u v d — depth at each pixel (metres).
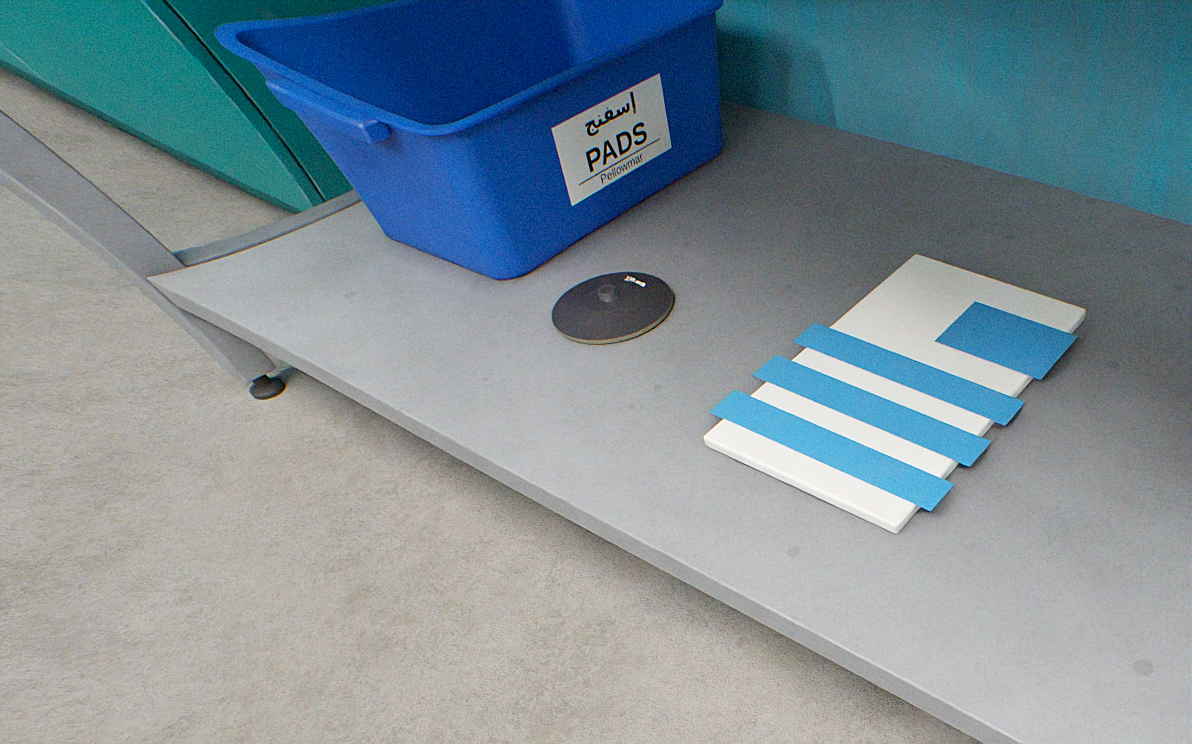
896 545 0.670
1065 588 0.640
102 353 1.108
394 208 0.916
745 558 0.665
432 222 0.892
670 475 0.723
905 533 0.677
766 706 0.766
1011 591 0.639
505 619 0.832
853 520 0.687
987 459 0.728
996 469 0.720
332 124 0.796
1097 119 0.973
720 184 1.034
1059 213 0.974
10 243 1.238
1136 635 0.613
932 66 1.036
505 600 0.847
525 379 0.808
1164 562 0.654
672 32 0.917
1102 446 0.734
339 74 0.913
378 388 0.808
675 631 0.820
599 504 0.703
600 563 0.874
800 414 0.750
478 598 0.849
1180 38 0.862
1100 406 0.766
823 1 1.048
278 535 0.910
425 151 0.791
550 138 0.856
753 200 1.007
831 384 0.773
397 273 0.937
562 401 0.786
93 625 0.838
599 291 0.854
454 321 0.873
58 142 1.412
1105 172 1.015
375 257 0.961
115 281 1.208
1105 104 0.956
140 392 1.064
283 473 0.971
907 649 0.609
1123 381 0.787
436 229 0.899
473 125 0.767
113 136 1.447
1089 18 0.896
